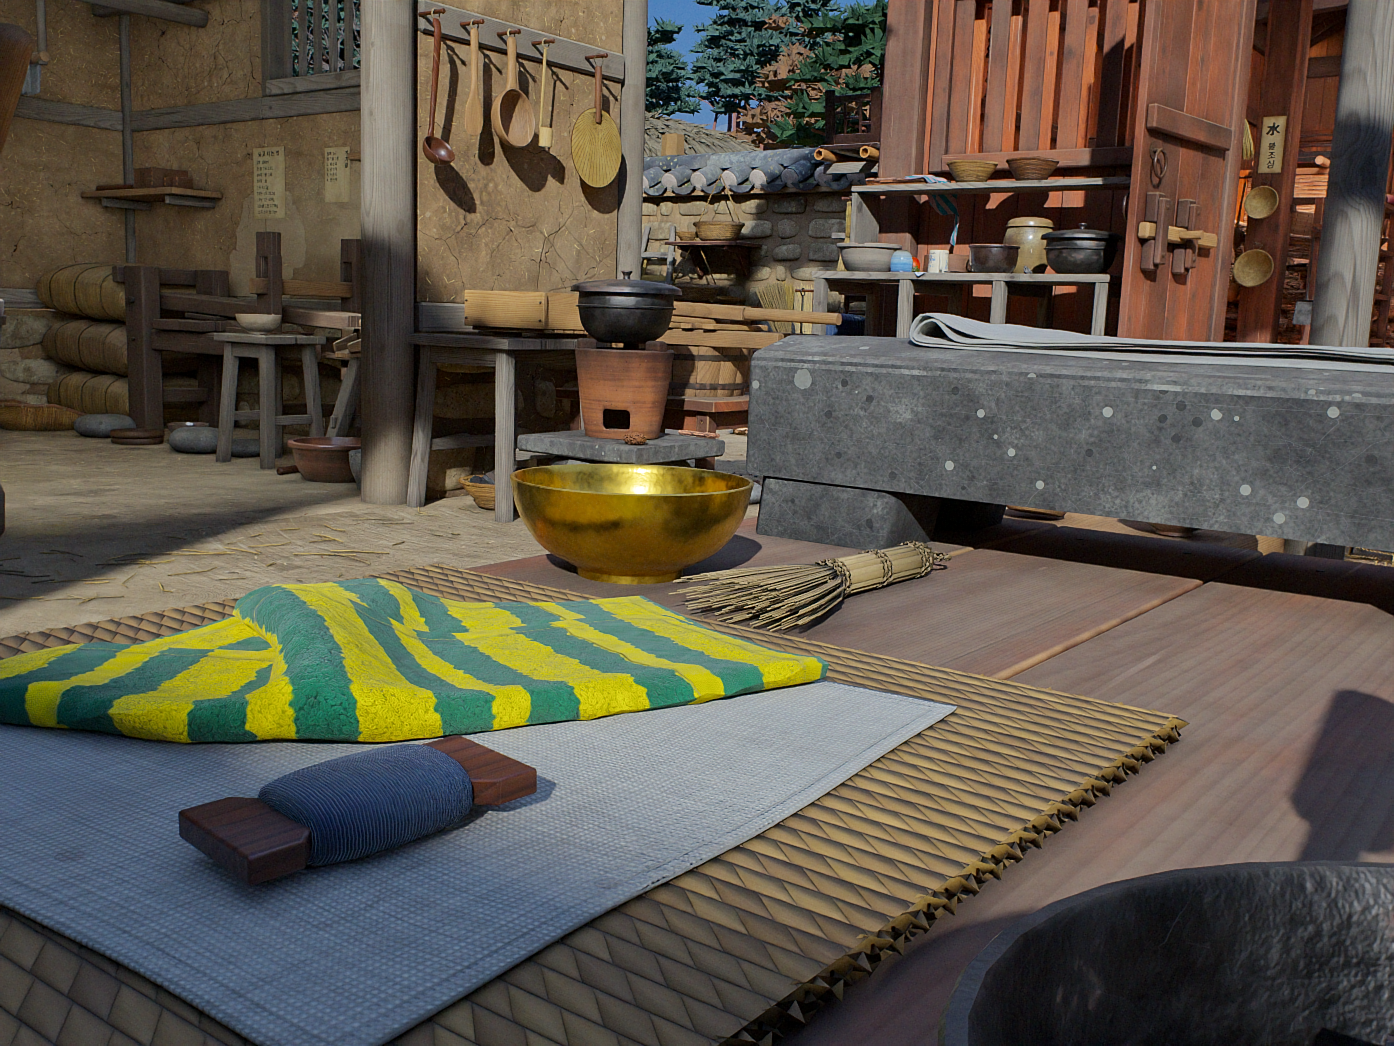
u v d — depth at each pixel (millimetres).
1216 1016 192
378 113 3678
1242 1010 194
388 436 3822
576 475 867
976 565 889
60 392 5959
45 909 318
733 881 354
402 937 311
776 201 8521
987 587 816
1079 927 181
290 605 489
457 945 307
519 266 4178
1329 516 744
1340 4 8785
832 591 737
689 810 398
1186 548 991
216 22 5804
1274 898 198
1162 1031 188
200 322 5202
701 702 505
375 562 2991
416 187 3815
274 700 429
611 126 4336
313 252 5572
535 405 4293
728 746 459
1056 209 5439
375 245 3738
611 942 317
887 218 5824
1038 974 171
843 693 527
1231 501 775
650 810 397
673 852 365
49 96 5987
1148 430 800
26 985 288
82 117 6105
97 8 6061
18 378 6008
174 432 4930
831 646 613
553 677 504
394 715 440
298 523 3478
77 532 3212
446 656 532
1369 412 726
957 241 5719
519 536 3402
